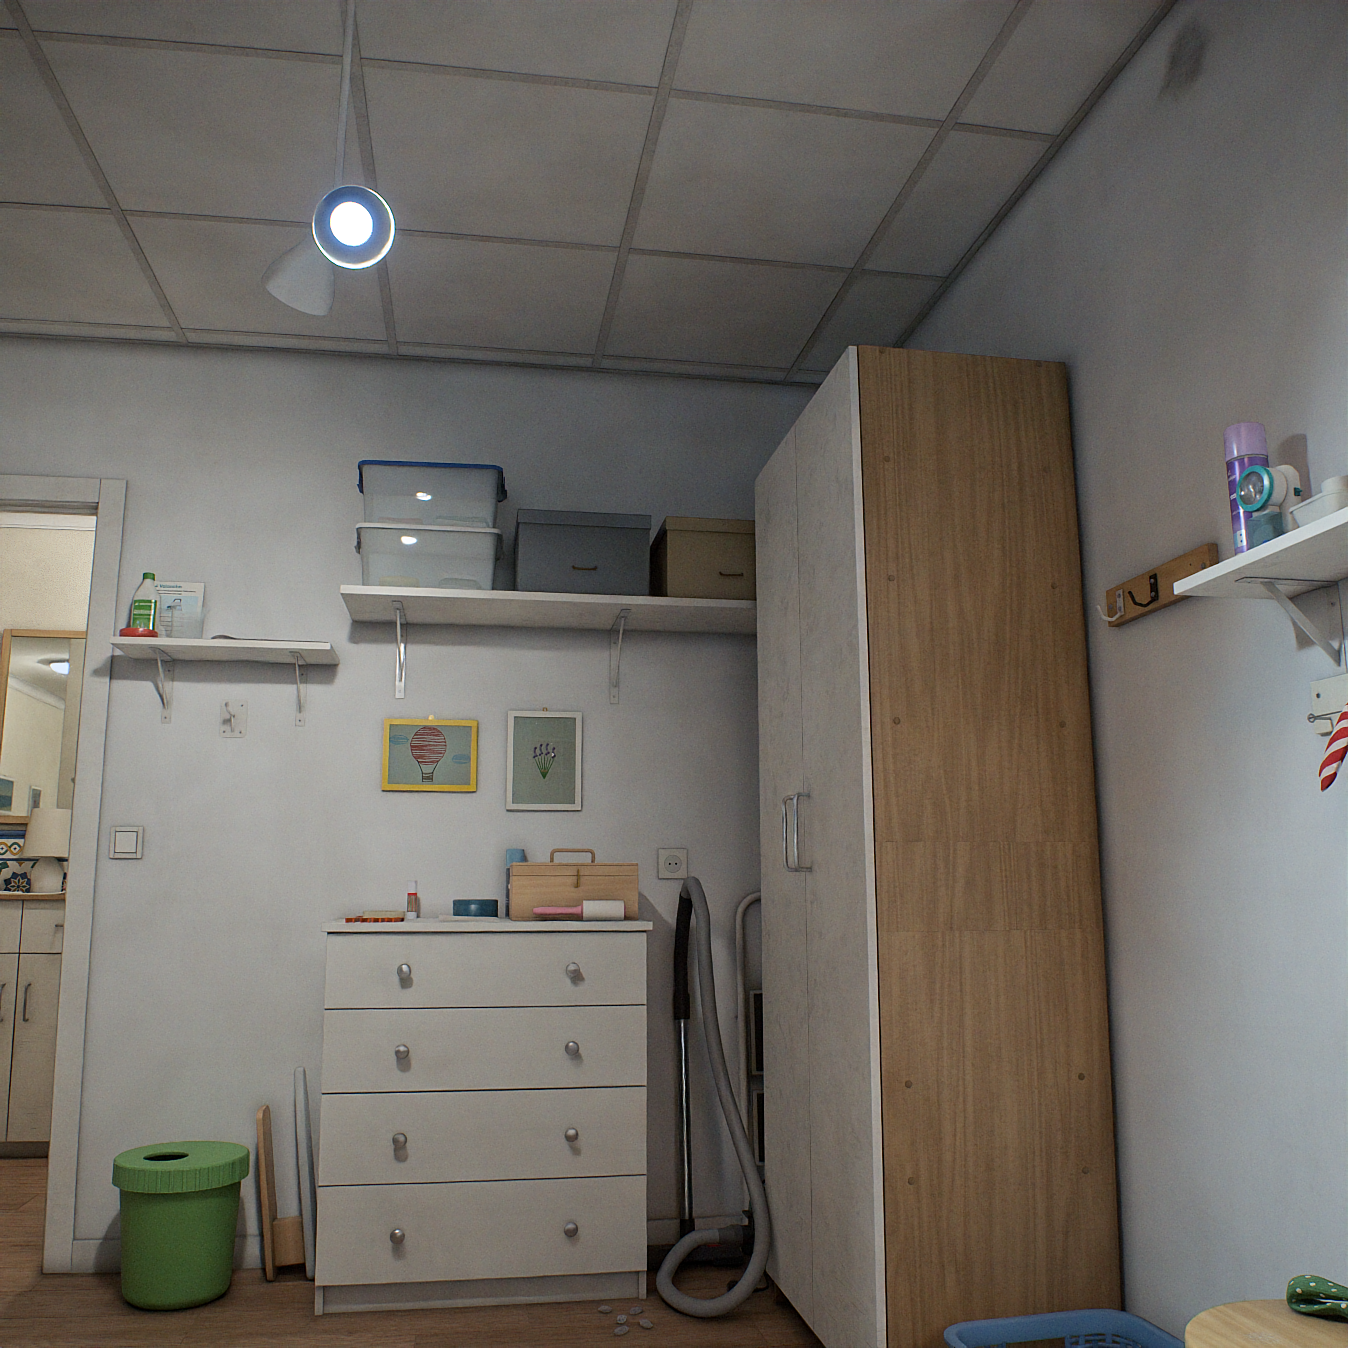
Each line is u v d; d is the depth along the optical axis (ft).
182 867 10.201
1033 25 6.878
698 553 10.392
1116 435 7.264
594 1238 9.010
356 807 10.541
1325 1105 5.282
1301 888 5.505
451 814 10.672
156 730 10.361
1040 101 7.571
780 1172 8.696
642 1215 9.100
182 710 10.428
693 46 7.083
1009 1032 6.990
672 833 10.984
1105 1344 6.461
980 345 9.311
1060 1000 7.078
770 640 9.443
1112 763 7.226
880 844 7.055
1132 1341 6.379
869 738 7.163
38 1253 9.969
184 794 10.309
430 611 10.437
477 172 8.361
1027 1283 6.749
